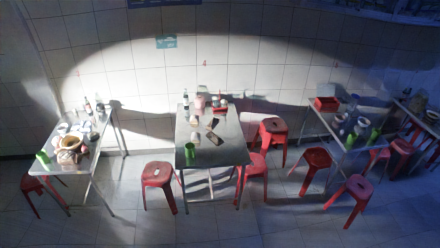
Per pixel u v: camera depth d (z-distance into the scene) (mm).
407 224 2024
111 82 2141
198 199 2332
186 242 1944
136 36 1905
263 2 1873
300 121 2822
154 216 2138
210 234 2022
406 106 2604
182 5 1802
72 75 2009
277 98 2554
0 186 2215
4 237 1780
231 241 1971
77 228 1926
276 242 1961
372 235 1951
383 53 2332
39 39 1725
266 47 2155
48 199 2141
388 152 2306
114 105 2308
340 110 2411
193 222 2115
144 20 1829
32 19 1612
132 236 1941
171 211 2199
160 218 2126
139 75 2149
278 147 3001
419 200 2263
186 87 2313
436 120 2319
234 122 2160
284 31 2069
